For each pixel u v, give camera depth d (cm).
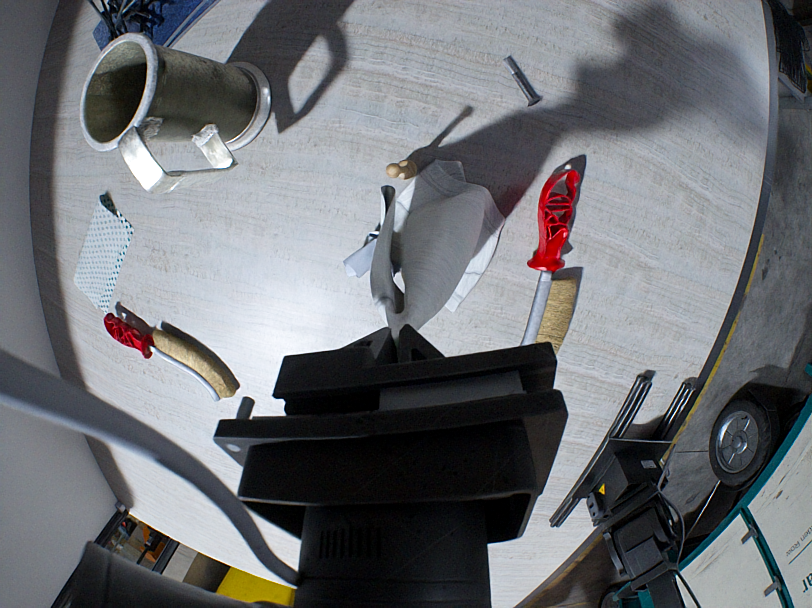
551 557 60.7
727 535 89.6
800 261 99.1
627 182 34.3
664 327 39.8
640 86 29.8
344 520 7.8
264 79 33.6
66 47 31.4
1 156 31.7
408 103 34.4
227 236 41.9
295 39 32.4
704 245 35.1
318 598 6.4
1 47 18.8
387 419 9.2
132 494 74.6
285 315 45.0
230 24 31.7
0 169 32.6
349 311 43.7
